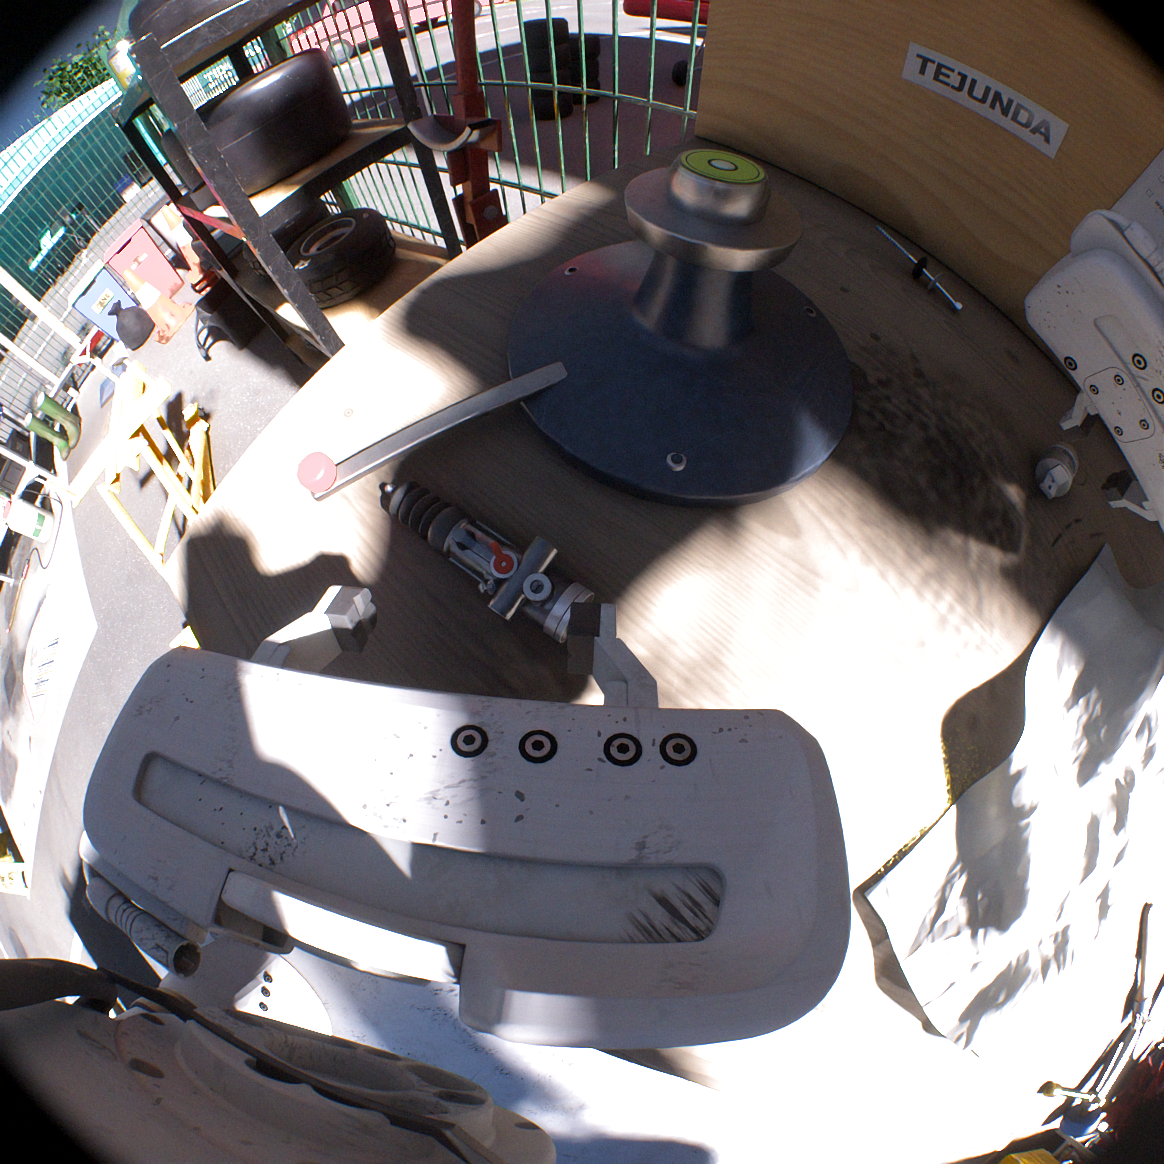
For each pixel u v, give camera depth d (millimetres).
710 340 176
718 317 166
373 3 194
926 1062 110
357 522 200
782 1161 153
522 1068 212
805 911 58
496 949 56
